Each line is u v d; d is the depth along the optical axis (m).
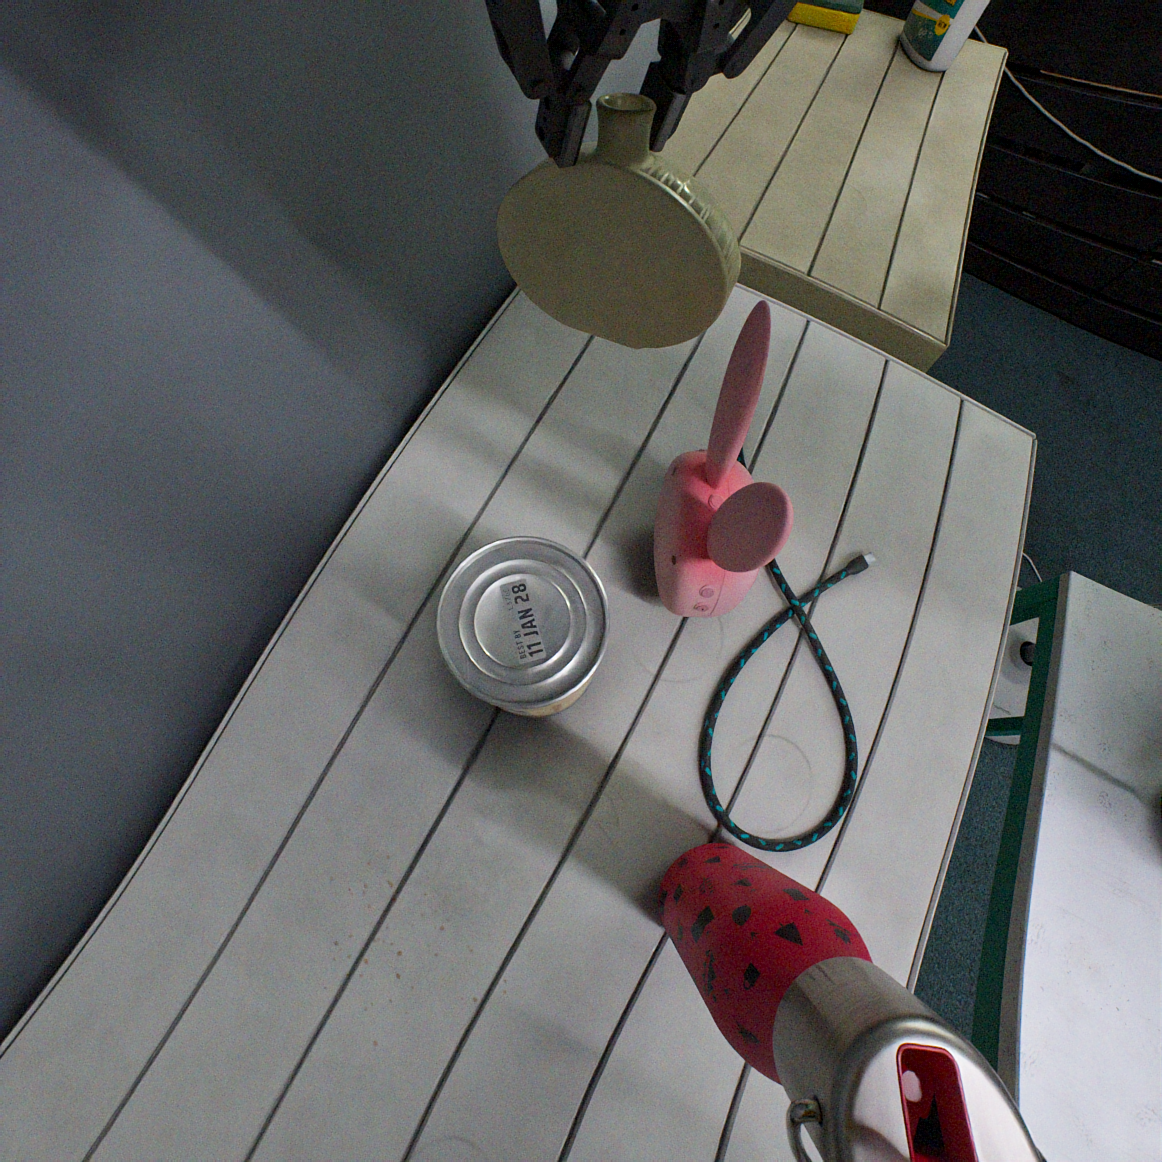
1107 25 1.104
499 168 0.383
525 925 0.295
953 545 0.377
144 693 0.283
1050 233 1.458
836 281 0.469
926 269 0.481
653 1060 0.263
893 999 0.120
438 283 0.390
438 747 0.330
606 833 0.312
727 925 0.186
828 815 0.313
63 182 0.152
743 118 0.563
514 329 0.442
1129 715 0.415
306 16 0.194
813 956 0.152
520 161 0.403
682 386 0.423
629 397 0.419
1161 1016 0.342
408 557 0.374
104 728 0.263
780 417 0.414
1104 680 0.426
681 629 0.358
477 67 0.301
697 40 0.178
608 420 0.412
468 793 0.320
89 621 0.230
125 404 0.206
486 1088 0.259
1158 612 0.449
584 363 0.430
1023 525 0.384
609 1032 0.269
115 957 0.279
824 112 0.576
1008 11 1.147
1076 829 0.383
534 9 0.149
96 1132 0.254
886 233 0.497
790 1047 0.128
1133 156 1.241
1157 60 1.114
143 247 0.183
